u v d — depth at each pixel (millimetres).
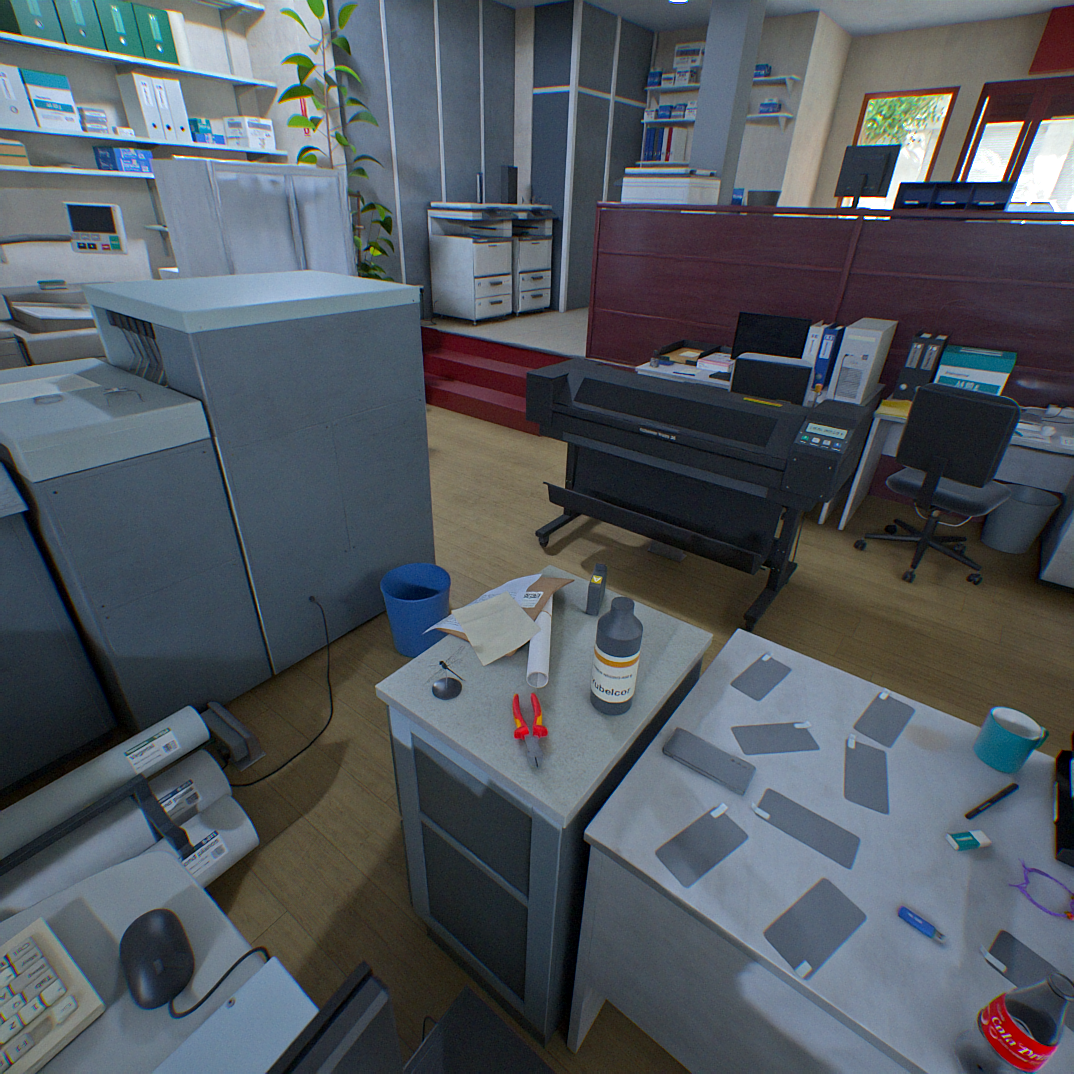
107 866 1572
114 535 1736
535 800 998
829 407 2444
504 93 6308
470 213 5667
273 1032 589
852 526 3700
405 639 2482
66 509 1622
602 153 6726
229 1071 564
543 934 1174
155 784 1710
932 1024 784
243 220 3945
